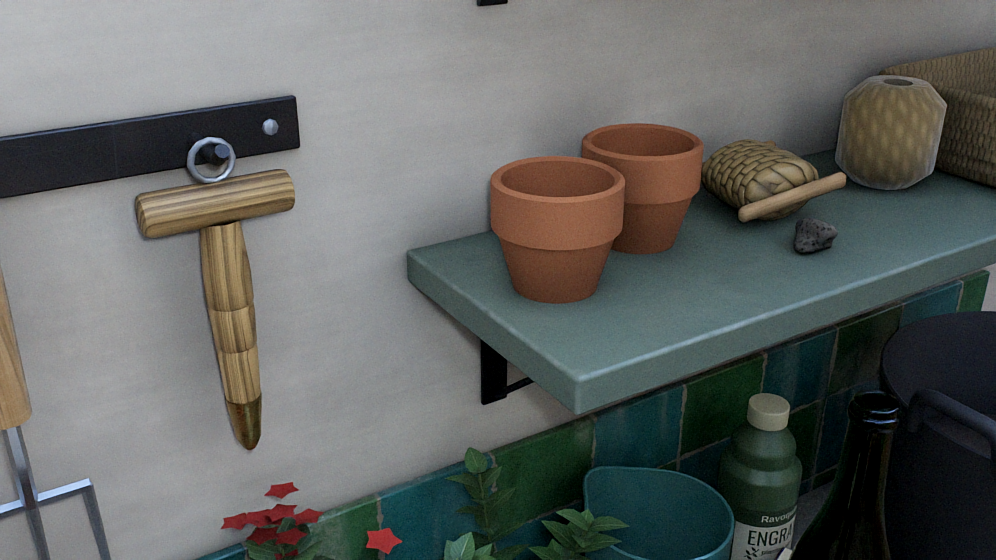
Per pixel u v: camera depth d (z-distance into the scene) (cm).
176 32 52.2
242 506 65.7
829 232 63.2
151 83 52.4
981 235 67.2
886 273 61.7
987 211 71.4
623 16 67.9
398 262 65.3
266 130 56.1
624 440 83.5
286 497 67.5
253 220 58.5
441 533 75.7
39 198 51.5
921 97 72.1
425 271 63.0
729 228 68.4
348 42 57.6
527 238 54.9
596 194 54.2
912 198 73.9
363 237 63.1
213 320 55.2
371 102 59.9
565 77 67.1
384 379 68.3
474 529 77.5
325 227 61.3
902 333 94.3
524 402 76.6
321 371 65.2
